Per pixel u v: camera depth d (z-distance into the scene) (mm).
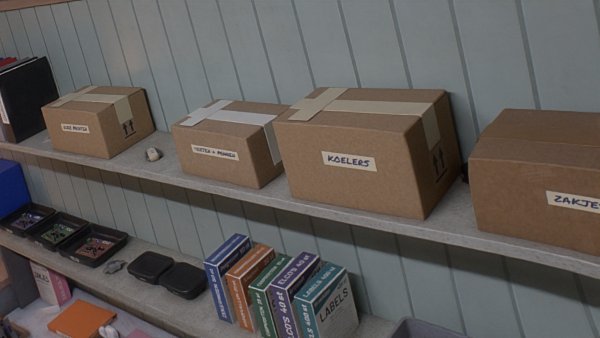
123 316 2032
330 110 1052
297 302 1189
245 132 1171
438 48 1012
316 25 1172
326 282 1207
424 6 1009
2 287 2240
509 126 881
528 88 925
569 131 820
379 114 983
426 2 1004
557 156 773
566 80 883
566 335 997
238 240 1422
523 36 910
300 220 1352
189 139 1270
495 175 813
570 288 967
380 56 1093
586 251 757
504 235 829
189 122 1296
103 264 1765
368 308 1282
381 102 1025
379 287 1243
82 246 1887
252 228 1476
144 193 1776
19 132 1868
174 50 1496
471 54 974
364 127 956
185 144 1286
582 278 950
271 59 1278
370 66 1114
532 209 788
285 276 1243
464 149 1028
